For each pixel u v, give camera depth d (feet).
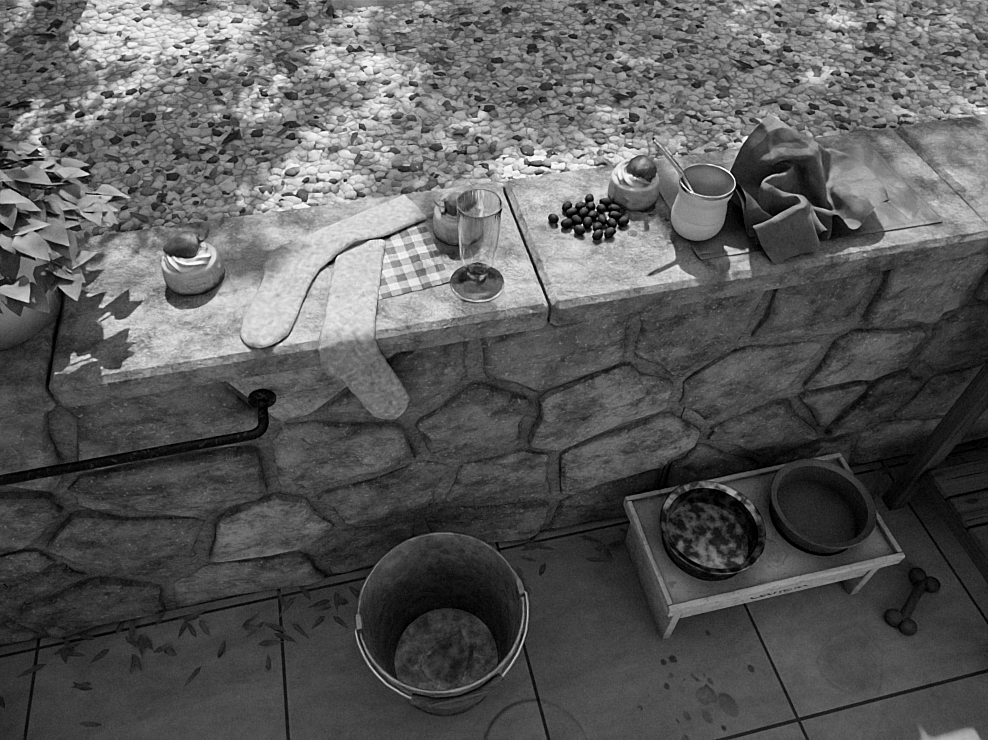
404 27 5.251
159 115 4.539
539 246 3.693
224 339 3.292
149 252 3.637
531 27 5.270
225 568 4.688
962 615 5.008
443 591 4.826
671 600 4.442
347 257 3.581
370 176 4.189
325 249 3.615
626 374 4.085
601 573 5.163
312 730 4.519
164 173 4.184
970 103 4.710
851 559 4.658
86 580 4.464
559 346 3.775
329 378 3.539
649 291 3.532
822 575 4.551
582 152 4.338
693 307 3.825
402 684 3.896
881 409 5.048
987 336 4.693
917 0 5.576
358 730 4.521
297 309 3.386
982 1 5.564
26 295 2.755
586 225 3.750
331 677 4.712
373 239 3.707
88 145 4.314
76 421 3.454
